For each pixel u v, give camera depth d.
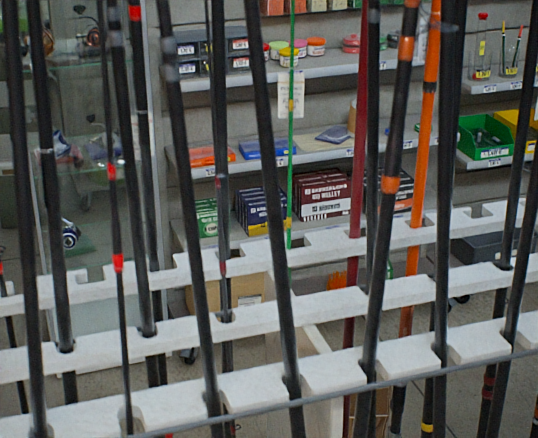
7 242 4.113
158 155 3.105
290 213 1.400
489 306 3.558
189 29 2.954
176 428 1.056
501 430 2.890
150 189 1.303
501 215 1.532
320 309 1.273
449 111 1.030
